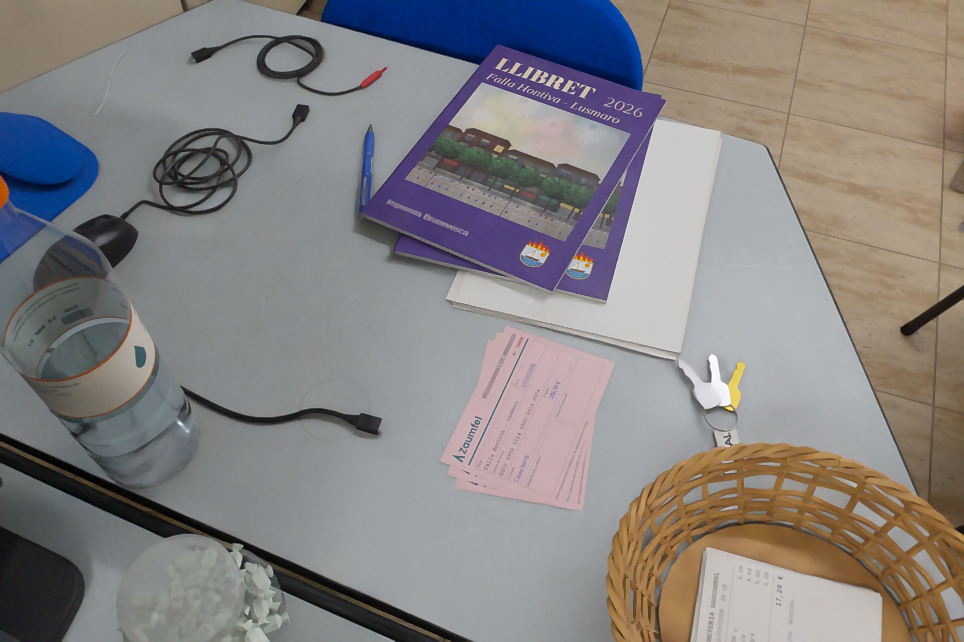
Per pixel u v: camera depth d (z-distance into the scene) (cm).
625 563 60.1
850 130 199.1
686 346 77.1
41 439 72.2
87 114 95.5
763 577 63.8
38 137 90.0
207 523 67.9
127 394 59.5
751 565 64.3
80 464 70.9
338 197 87.8
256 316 79.4
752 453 64.1
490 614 63.7
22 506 68.7
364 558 66.2
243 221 86.1
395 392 74.6
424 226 83.3
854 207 185.3
